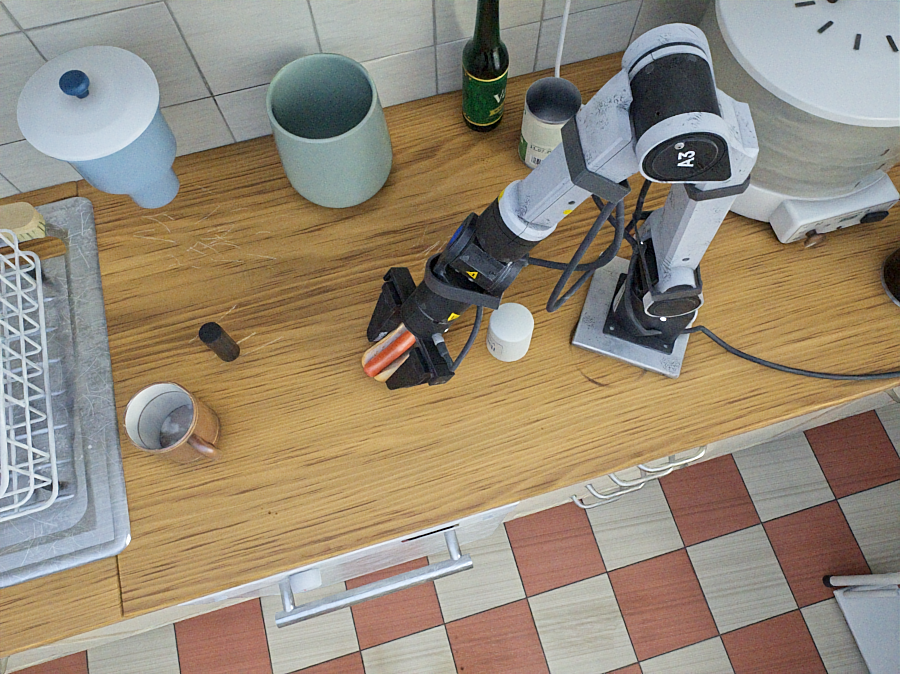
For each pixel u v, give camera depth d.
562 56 0.989
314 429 0.809
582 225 0.907
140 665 1.512
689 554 1.594
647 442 0.802
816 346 0.845
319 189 0.841
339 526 0.769
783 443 1.687
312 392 0.825
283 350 0.844
